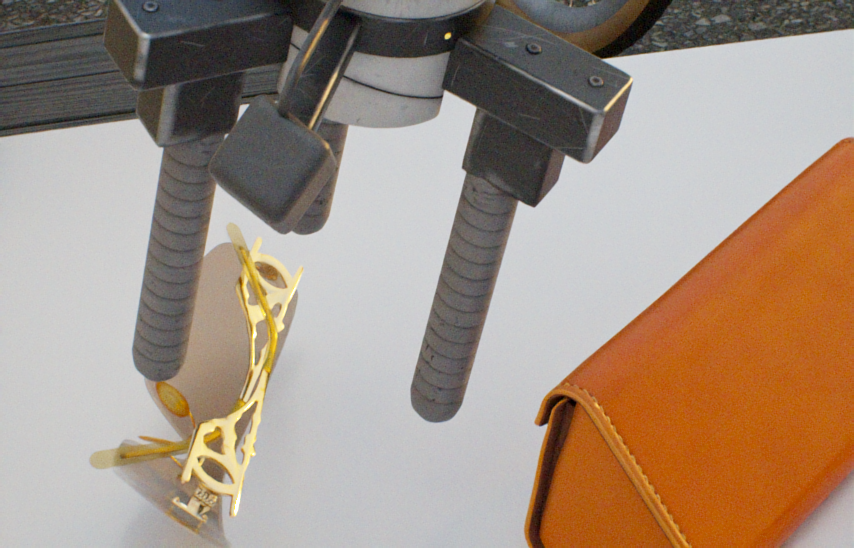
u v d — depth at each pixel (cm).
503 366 82.7
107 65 286.8
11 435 83.8
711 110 96.1
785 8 271.7
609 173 93.0
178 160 66.2
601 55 256.6
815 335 73.9
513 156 65.9
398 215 92.8
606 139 64.9
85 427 83.5
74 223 96.3
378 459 79.2
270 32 63.9
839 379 73.9
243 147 58.9
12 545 78.2
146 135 102.0
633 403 69.1
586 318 84.5
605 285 86.2
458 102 100.1
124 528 78.1
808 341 73.6
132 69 62.4
